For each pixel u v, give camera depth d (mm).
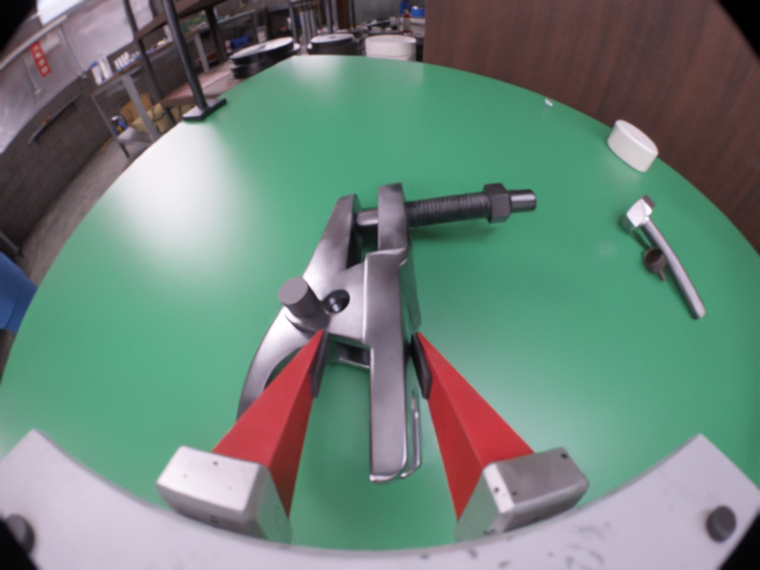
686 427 100
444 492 111
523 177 224
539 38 315
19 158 996
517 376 139
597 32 234
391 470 66
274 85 367
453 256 180
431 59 466
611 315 153
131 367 142
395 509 108
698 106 185
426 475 116
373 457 69
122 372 139
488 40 372
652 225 167
